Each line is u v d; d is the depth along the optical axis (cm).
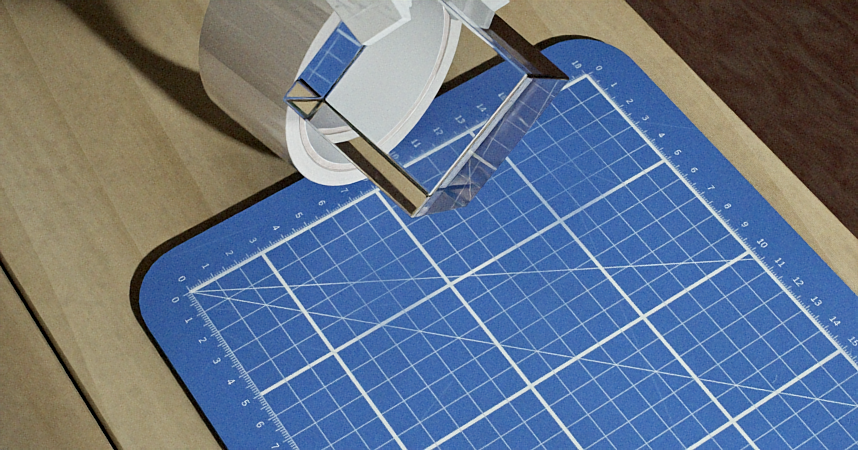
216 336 57.1
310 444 54.8
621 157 61.6
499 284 58.4
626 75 63.9
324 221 59.9
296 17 54.1
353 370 56.4
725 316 57.7
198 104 63.4
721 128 62.9
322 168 58.0
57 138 62.4
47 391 56.3
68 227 60.1
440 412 55.5
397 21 42.2
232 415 55.4
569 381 56.2
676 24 178.8
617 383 56.2
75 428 55.5
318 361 56.6
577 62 64.2
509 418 55.4
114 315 58.0
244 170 61.6
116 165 61.7
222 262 58.9
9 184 61.2
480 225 59.9
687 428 55.3
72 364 56.9
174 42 65.1
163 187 61.2
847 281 59.0
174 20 65.8
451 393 55.9
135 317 58.0
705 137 62.2
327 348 56.9
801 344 57.1
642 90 63.5
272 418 55.4
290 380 56.2
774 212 60.3
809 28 178.6
